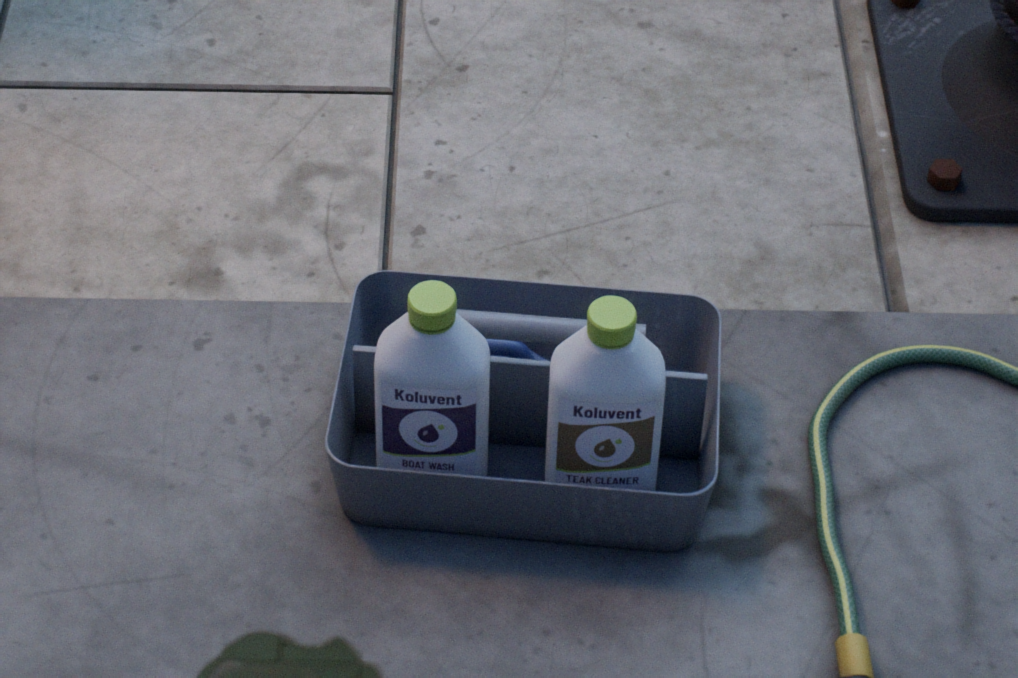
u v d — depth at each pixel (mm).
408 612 1948
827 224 2321
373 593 1963
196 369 2158
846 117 2447
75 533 2010
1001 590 1970
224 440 2092
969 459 2081
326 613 1947
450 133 2424
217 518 2024
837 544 1984
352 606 1953
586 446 1944
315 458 2077
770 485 2056
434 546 2002
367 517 2004
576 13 2580
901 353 2158
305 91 2481
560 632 1934
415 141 2414
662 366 1919
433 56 2521
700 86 2485
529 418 2058
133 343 2183
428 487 1958
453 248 2292
